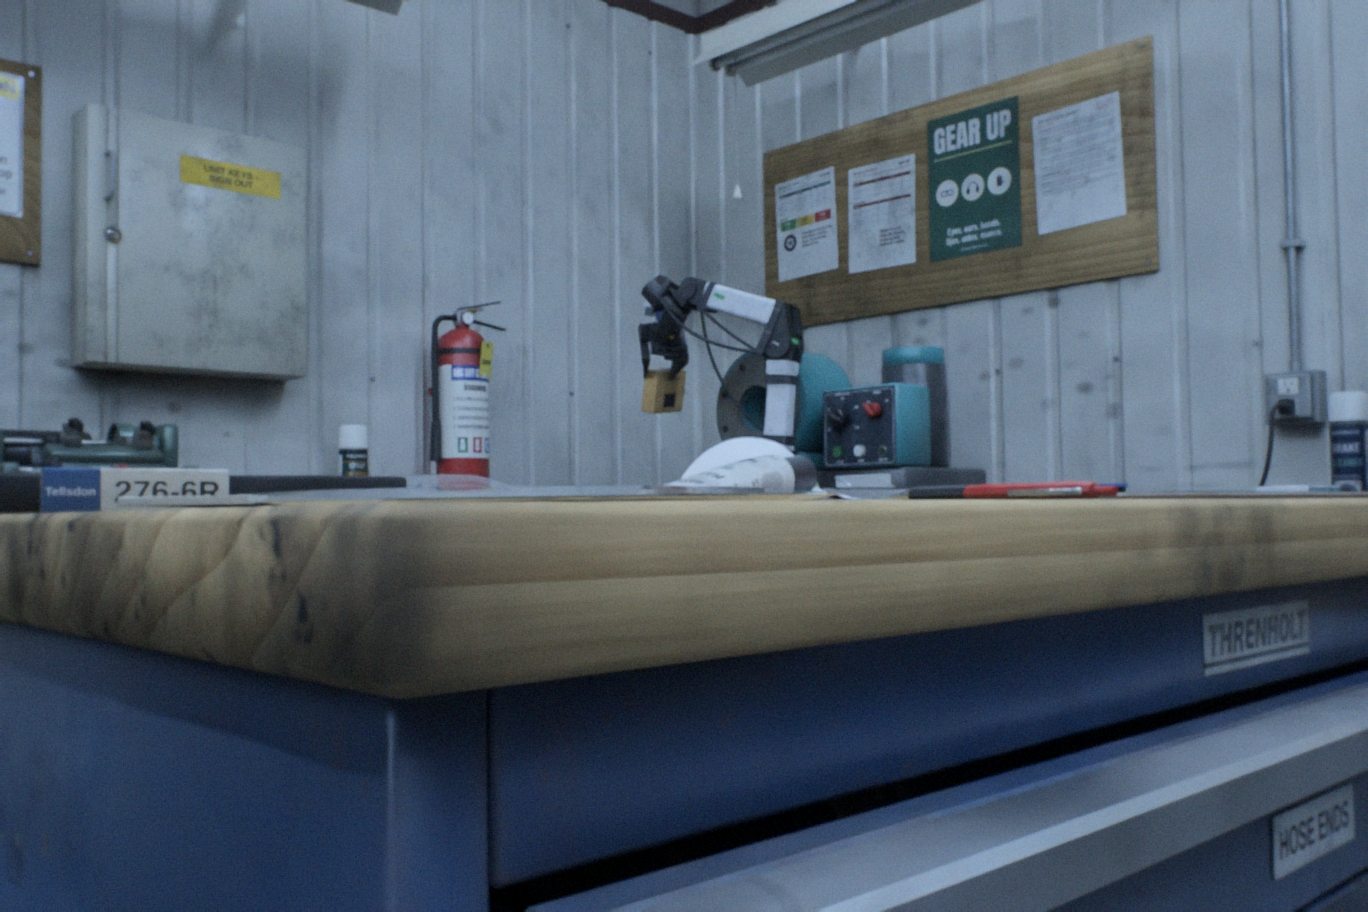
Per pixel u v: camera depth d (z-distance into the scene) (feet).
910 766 1.056
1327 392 7.886
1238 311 8.298
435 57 10.166
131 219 8.114
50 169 8.091
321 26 9.474
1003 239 9.595
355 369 9.555
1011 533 1.047
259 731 0.844
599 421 11.220
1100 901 1.151
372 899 0.727
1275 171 8.137
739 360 9.601
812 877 0.828
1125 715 1.319
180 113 8.725
